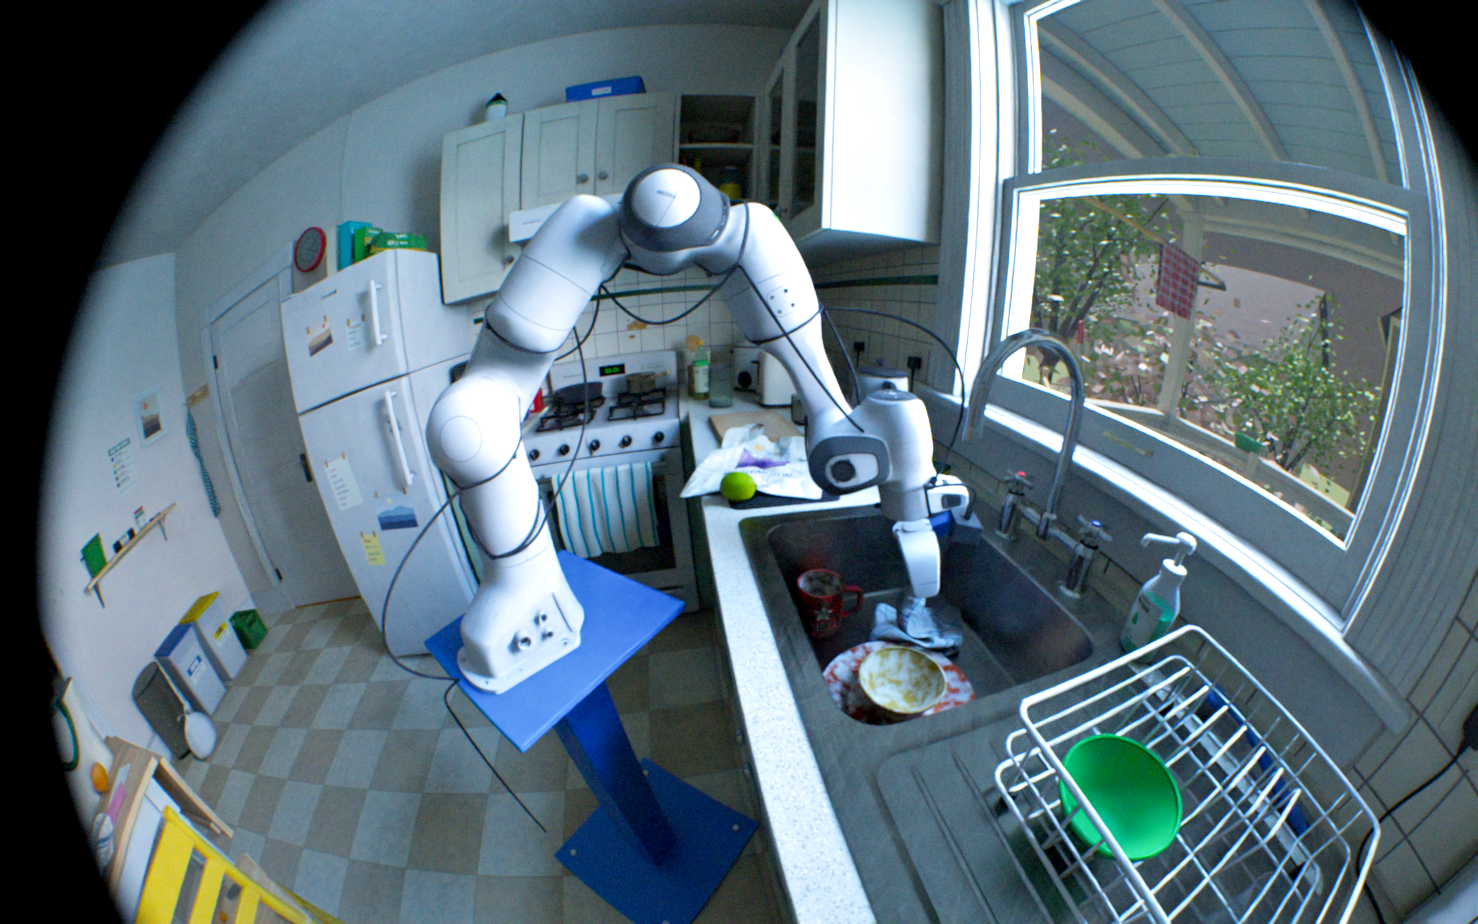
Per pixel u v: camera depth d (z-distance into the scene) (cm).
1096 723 37.9
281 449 125.3
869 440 56.5
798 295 46.9
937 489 61.4
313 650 142.2
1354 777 19.7
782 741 39.9
